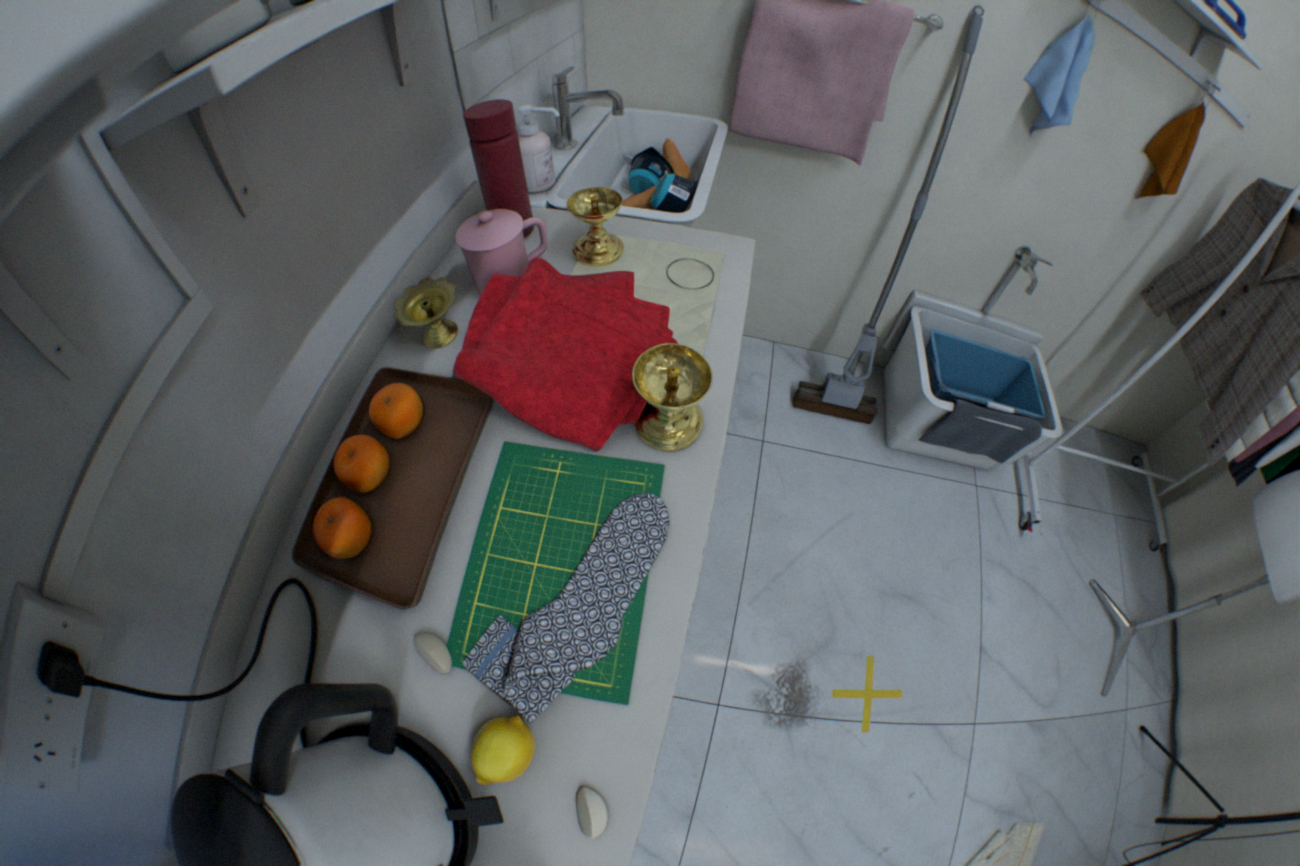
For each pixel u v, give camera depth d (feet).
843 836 2.831
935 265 3.986
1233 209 1.669
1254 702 1.567
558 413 1.607
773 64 2.660
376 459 1.434
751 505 4.473
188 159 0.729
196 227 0.840
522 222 1.789
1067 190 2.785
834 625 3.867
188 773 0.772
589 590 1.356
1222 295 1.971
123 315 0.673
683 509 1.525
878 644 3.758
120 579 0.701
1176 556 3.648
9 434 0.358
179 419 0.924
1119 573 3.931
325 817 0.551
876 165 3.342
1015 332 4.172
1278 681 1.351
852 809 2.964
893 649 3.726
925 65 2.481
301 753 0.723
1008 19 1.905
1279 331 1.330
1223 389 1.994
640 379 1.486
